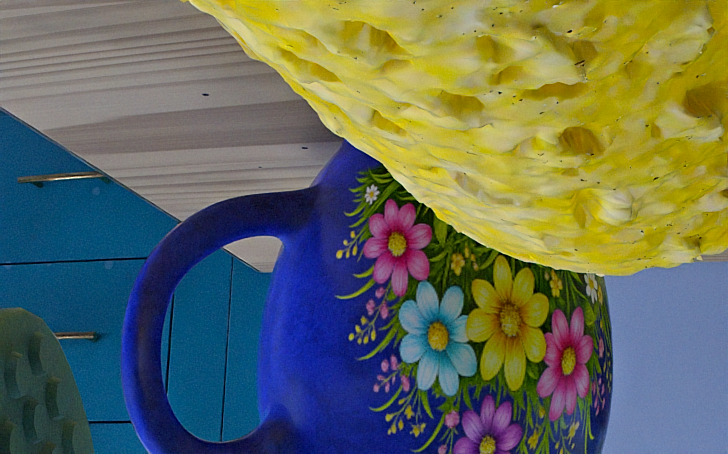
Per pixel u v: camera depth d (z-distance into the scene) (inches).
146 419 14.67
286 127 16.36
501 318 14.63
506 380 14.59
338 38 5.44
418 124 6.47
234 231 15.31
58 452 3.97
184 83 15.09
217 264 90.98
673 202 7.46
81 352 92.93
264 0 5.31
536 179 6.97
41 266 94.77
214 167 17.96
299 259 15.48
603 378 15.55
